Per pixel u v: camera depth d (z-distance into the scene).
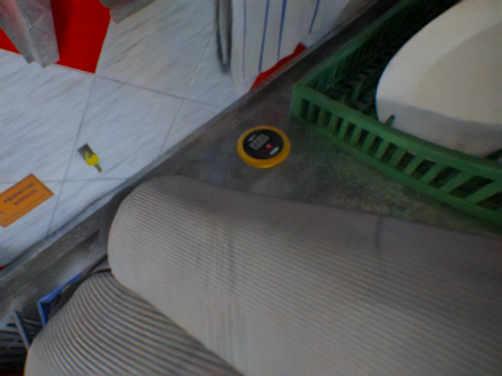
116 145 0.575
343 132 0.622
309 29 0.613
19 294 0.617
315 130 0.679
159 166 0.658
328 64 0.662
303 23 0.589
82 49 0.428
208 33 0.549
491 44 0.531
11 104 0.415
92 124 0.513
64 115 0.472
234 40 0.489
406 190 0.577
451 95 0.558
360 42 0.687
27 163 0.484
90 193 0.612
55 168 0.523
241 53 0.513
